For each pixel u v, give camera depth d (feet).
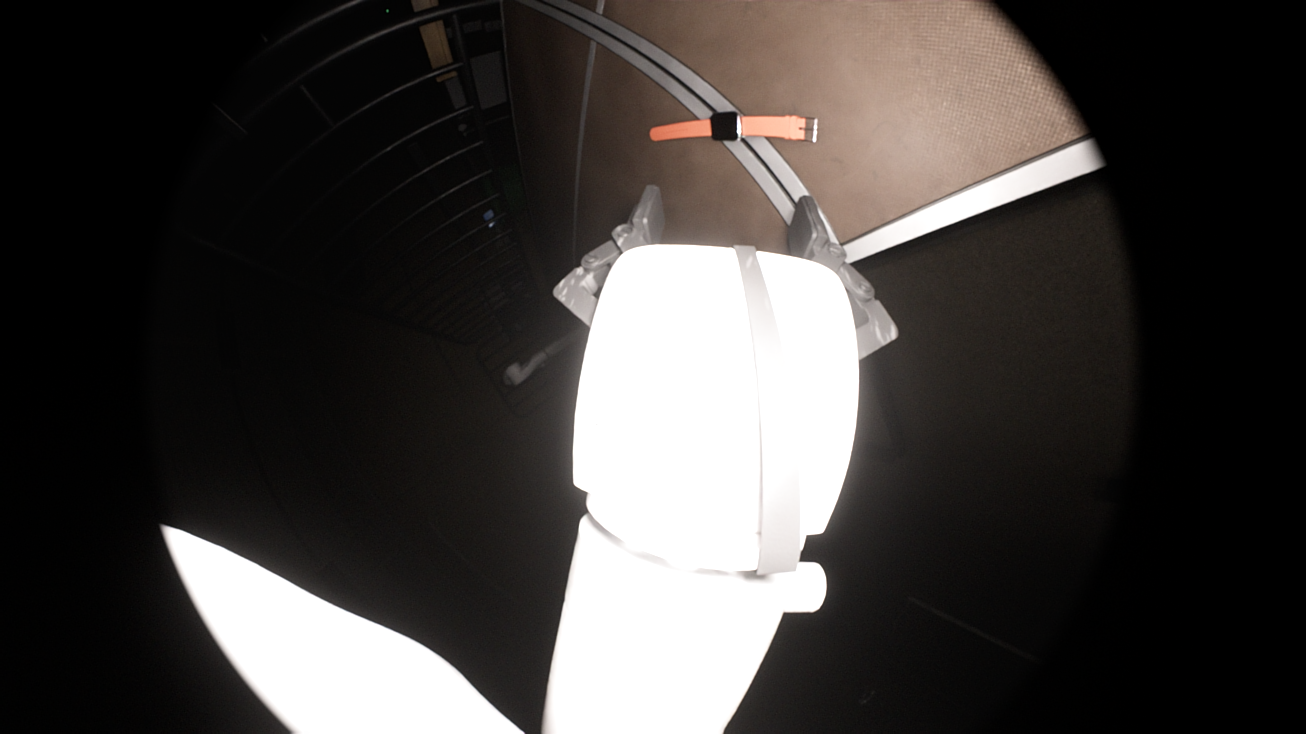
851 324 0.203
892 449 2.754
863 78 0.187
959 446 1.567
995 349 0.924
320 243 6.709
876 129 0.259
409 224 9.537
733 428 0.184
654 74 0.561
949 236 1.010
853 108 0.264
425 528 8.321
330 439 7.204
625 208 1.419
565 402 12.081
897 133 0.225
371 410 8.564
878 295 2.097
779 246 0.773
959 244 0.952
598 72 0.692
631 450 0.199
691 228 1.097
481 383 10.850
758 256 0.256
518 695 6.536
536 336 11.839
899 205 0.338
